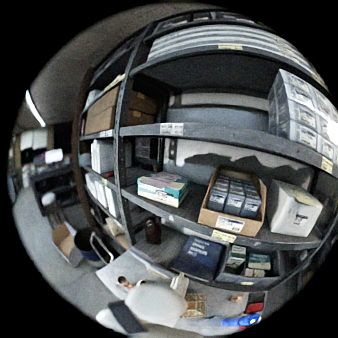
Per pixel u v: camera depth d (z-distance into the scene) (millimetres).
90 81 593
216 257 466
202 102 468
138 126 302
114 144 381
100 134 446
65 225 958
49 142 2356
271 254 358
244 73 227
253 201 247
